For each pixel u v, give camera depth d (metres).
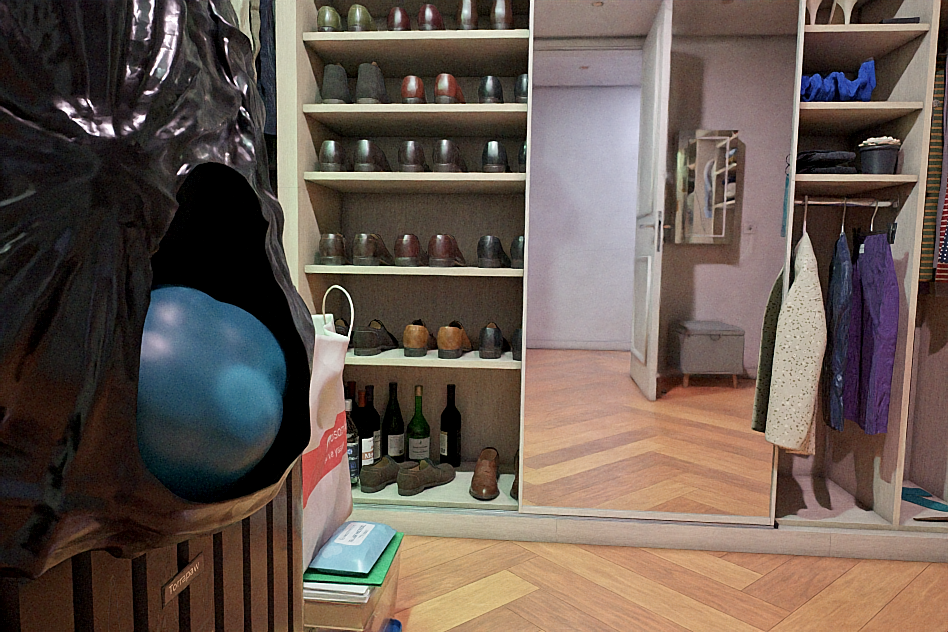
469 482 2.212
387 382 2.436
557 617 1.550
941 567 1.840
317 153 2.101
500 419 2.412
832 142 2.227
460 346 2.034
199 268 0.591
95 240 0.249
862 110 1.844
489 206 2.344
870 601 1.648
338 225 2.351
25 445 0.250
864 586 1.724
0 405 0.235
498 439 2.420
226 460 0.296
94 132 0.248
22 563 0.255
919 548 1.870
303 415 0.380
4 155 0.233
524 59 2.094
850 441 2.166
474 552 1.887
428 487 2.158
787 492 2.165
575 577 1.747
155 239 0.268
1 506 0.251
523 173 1.921
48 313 0.237
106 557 0.340
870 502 2.033
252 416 0.306
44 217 0.237
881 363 1.808
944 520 1.935
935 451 2.162
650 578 1.749
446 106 1.922
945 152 1.983
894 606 1.625
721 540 1.916
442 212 2.360
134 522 0.270
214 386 0.293
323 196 2.172
